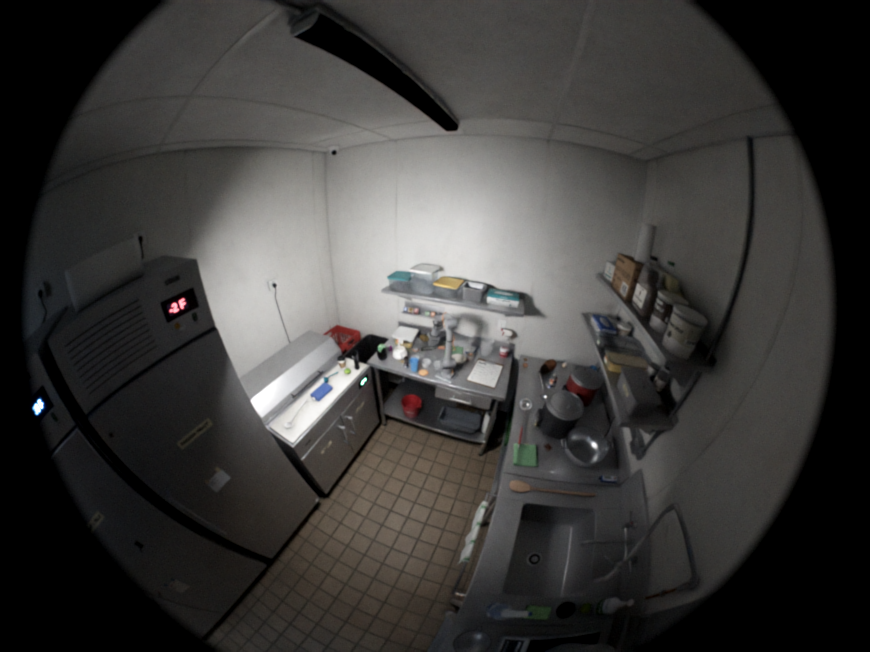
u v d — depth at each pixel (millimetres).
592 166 1286
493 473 1846
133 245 403
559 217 1535
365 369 1884
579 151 1278
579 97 623
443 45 447
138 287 400
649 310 873
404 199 1906
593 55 326
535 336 1971
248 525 754
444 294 1918
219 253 1275
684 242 779
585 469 1011
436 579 977
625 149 1036
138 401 379
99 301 267
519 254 1759
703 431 445
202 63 225
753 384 254
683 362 562
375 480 1772
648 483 645
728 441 289
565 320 1816
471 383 1755
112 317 306
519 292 1878
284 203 1717
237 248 1410
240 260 1457
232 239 1352
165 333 516
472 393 1695
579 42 290
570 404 1227
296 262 2005
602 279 1423
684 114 352
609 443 1134
